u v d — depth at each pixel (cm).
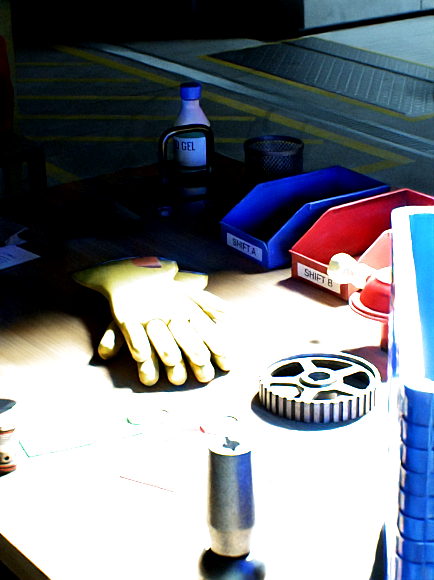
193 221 194.0
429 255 112.7
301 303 166.5
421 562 86.3
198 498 125.5
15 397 144.9
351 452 132.5
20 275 176.6
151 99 596.7
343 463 130.6
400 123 555.0
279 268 177.0
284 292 169.7
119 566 115.5
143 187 196.6
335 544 118.0
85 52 684.3
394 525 90.5
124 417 140.1
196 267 177.9
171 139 539.6
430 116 563.1
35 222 195.0
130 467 130.7
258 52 673.5
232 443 106.1
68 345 156.7
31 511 123.9
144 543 118.7
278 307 165.5
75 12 761.8
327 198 178.6
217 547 107.2
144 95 603.4
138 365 148.4
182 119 208.3
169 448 134.0
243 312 164.3
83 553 117.4
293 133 544.2
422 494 84.5
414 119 559.1
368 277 153.4
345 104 583.2
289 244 177.2
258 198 185.4
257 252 177.9
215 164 218.3
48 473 130.1
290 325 160.6
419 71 632.8
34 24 751.9
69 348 155.9
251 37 708.1
